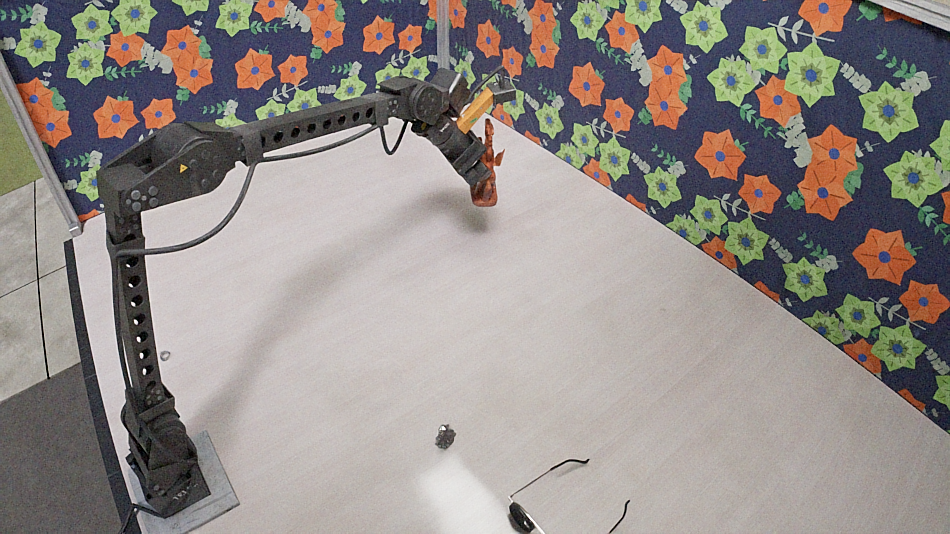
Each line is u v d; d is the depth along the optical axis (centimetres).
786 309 107.9
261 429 85.8
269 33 133.4
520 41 142.1
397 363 97.2
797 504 75.5
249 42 131.3
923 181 73.2
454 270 115.7
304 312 105.8
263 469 80.4
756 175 101.7
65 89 106.2
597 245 122.6
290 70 143.7
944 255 74.1
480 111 93.0
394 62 164.0
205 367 94.7
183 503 70.5
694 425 87.8
